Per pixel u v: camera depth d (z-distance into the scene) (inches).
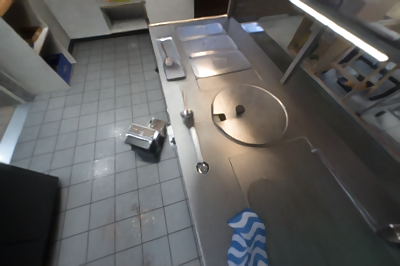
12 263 32.47
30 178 40.49
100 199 49.96
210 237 16.23
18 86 66.44
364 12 55.89
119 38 102.27
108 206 48.90
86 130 63.86
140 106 71.11
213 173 19.85
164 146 60.37
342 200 18.31
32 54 59.84
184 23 41.38
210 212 17.47
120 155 58.15
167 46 35.17
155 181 53.20
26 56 59.84
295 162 20.78
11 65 60.97
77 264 41.37
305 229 16.71
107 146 60.08
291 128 23.72
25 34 66.84
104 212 48.00
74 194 50.67
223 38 36.77
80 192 51.02
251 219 15.92
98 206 48.87
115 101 72.57
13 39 54.34
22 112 68.28
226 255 15.45
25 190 38.54
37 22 68.50
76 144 60.38
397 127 66.50
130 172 54.76
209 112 25.21
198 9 96.29
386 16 61.58
